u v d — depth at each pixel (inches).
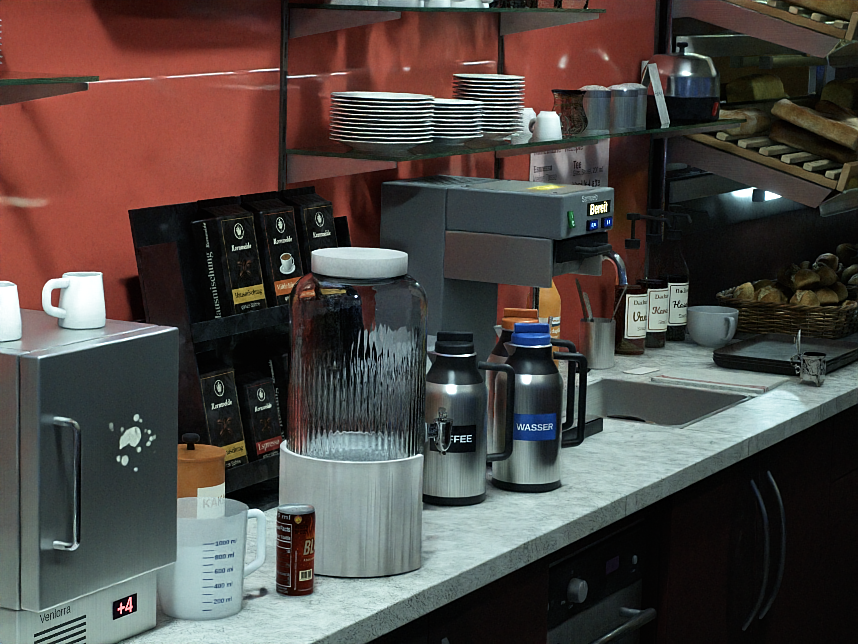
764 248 243.71
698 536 158.73
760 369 192.01
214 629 111.63
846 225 268.72
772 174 208.82
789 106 211.34
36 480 100.10
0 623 102.24
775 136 214.68
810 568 182.55
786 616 178.26
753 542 169.37
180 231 137.54
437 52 172.46
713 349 203.93
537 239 155.36
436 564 125.38
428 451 139.39
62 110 132.00
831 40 204.37
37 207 130.84
